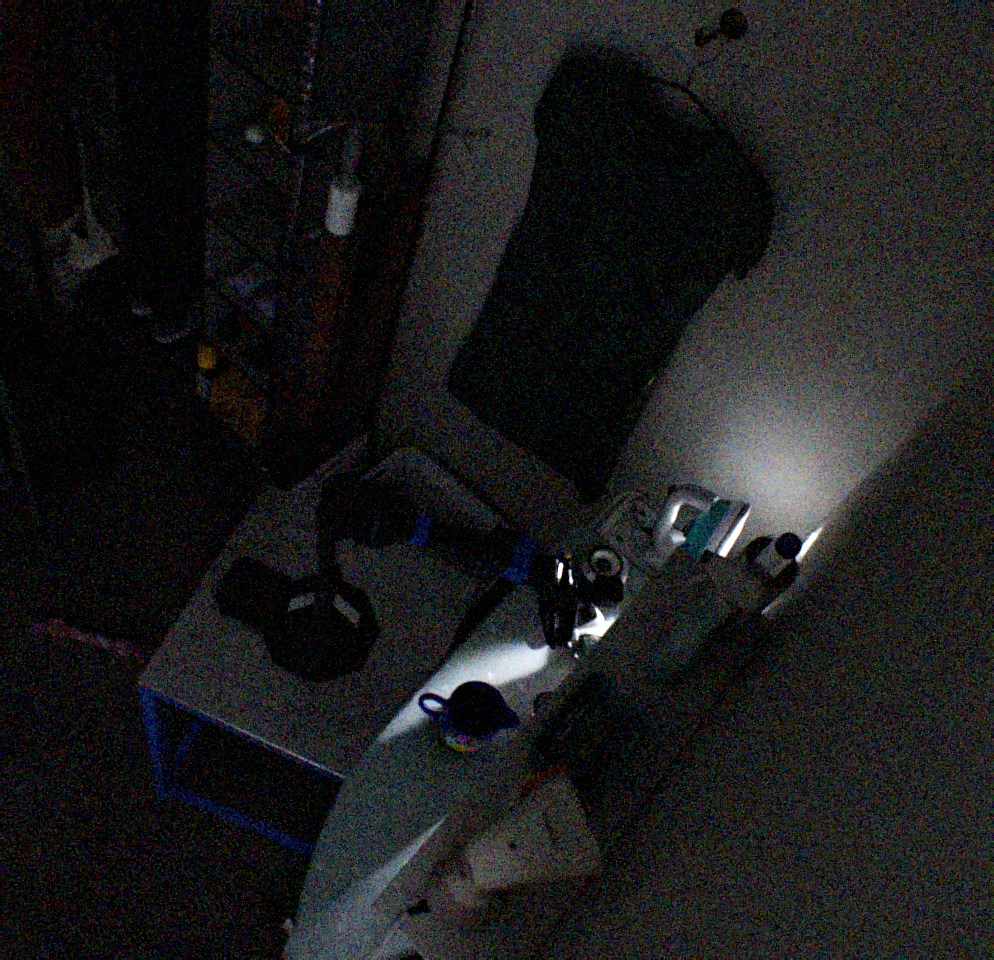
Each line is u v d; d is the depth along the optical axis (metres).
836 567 1.341
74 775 2.225
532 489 2.533
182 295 2.067
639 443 2.178
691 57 1.560
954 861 0.416
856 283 1.615
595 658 1.388
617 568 1.830
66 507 2.583
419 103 1.989
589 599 1.561
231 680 1.667
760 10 1.444
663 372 1.909
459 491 2.674
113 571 2.521
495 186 1.995
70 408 2.440
